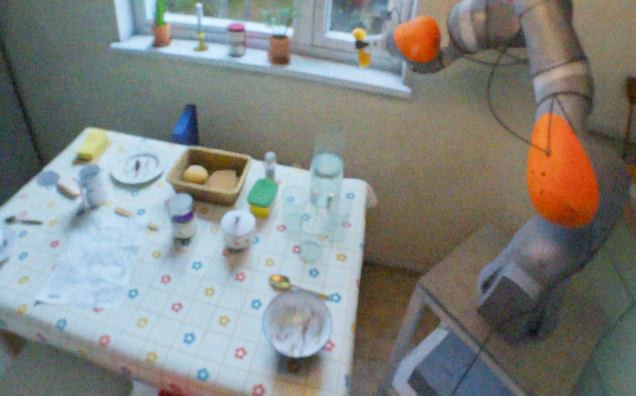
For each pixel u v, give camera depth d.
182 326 0.781
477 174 1.587
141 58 1.581
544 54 0.766
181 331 0.771
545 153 0.695
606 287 1.133
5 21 1.590
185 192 1.070
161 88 1.646
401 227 1.818
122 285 0.837
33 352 0.953
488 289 0.944
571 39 0.736
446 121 1.487
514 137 1.462
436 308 0.945
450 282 0.975
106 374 0.945
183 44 1.573
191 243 0.963
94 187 0.984
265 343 0.776
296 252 0.979
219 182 1.120
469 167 1.576
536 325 0.844
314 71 1.453
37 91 1.786
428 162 1.602
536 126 0.772
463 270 1.010
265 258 0.953
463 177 1.608
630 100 1.224
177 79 1.607
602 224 0.695
